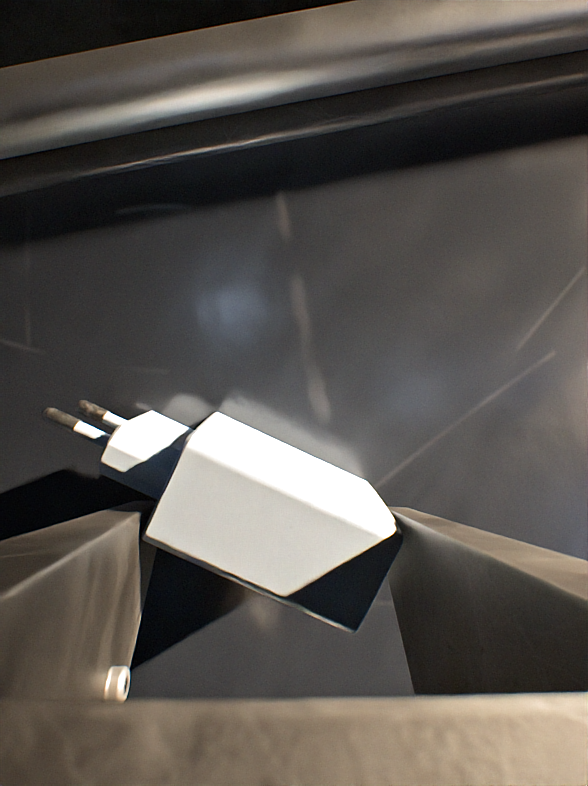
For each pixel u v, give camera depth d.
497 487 0.151
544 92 0.142
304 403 0.148
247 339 0.146
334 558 0.102
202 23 0.922
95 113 0.122
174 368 0.146
